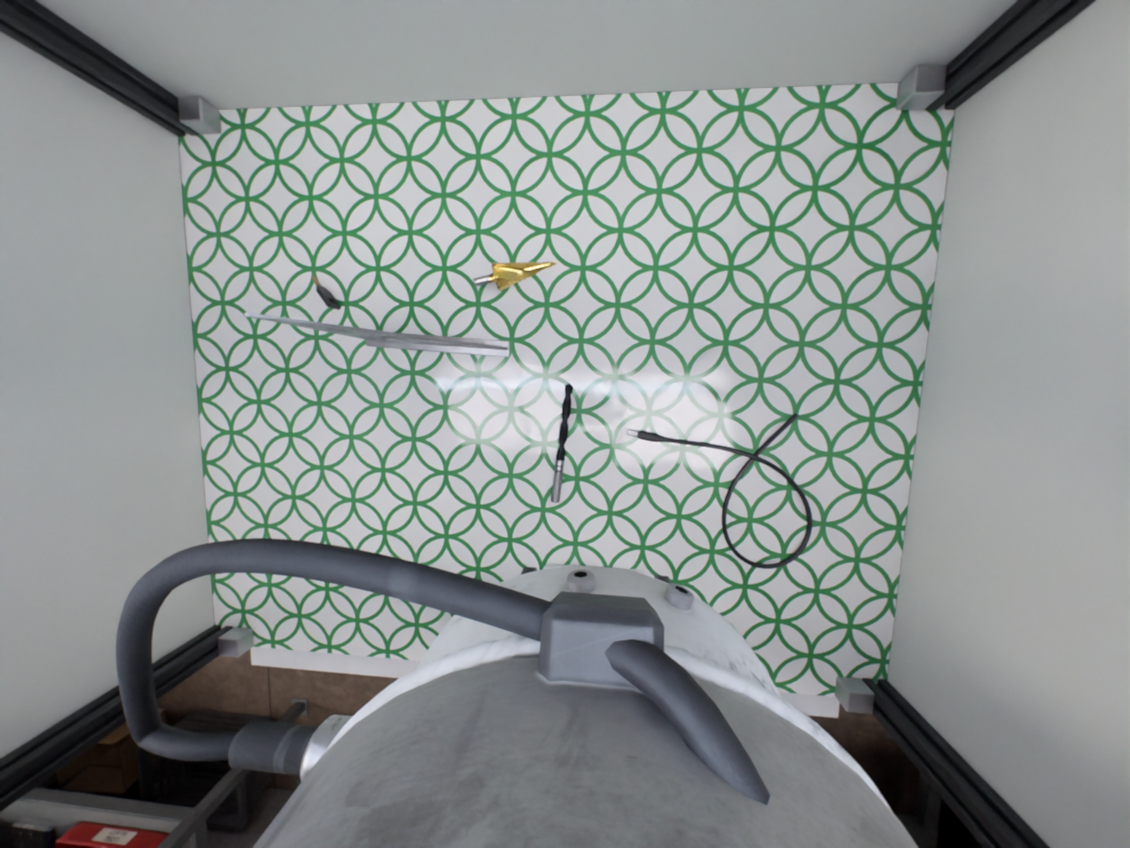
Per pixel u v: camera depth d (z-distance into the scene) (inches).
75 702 17.07
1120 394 11.45
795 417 18.94
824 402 18.96
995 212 15.29
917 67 16.29
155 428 19.81
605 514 20.49
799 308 18.63
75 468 16.82
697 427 19.62
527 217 19.30
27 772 14.80
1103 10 12.14
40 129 15.45
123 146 18.12
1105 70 12.04
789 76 17.11
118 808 47.22
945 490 17.07
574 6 14.16
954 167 17.15
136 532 19.14
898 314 18.27
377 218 19.96
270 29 15.38
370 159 19.68
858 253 18.16
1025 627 13.75
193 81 18.20
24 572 15.41
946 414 17.15
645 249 18.97
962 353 16.48
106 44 16.26
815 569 19.82
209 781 63.26
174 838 44.21
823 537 19.62
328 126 19.70
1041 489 13.40
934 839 49.82
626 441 20.00
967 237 16.43
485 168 19.24
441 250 19.84
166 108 18.73
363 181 19.83
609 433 20.04
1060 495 12.85
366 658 22.74
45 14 14.62
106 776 62.50
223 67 17.33
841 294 18.40
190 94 19.05
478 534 21.23
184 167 20.57
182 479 21.19
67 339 16.43
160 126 19.60
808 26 14.74
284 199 20.28
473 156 19.23
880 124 17.54
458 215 19.58
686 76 17.24
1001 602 14.58
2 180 14.52
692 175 18.44
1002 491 14.68
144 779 58.39
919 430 18.56
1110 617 11.51
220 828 59.61
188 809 47.31
